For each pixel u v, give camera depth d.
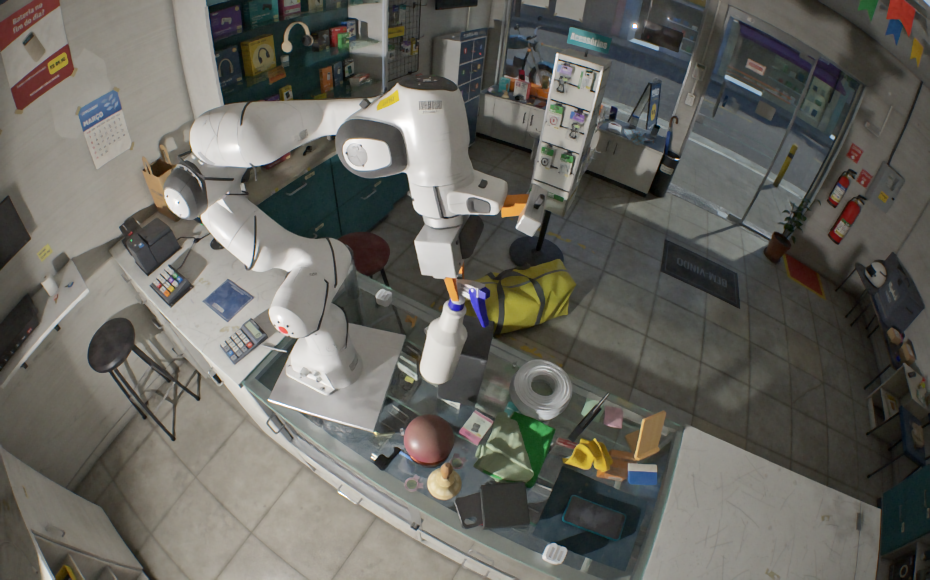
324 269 0.776
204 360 1.777
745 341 2.492
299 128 0.546
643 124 5.287
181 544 1.310
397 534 1.557
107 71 0.922
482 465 0.902
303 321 0.714
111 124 1.070
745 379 2.256
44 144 0.791
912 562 0.796
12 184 0.703
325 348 0.887
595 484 0.886
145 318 1.649
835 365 2.376
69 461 1.247
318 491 1.647
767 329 2.597
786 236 3.368
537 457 0.922
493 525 0.774
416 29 2.602
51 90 0.711
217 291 1.203
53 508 0.764
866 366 2.382
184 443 1.674
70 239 1.083
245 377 1.005
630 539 0.785
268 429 1.465
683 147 3.494
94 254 1.236
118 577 0.922
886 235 2.436
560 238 3.068
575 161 2.121
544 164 2.198
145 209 1.436
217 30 1.207
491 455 0.917
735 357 2.383
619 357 2.327
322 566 1.405
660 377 2.241
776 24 2.072
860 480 1.632
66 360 1.196
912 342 1.905
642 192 3.671
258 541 1.425
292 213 2.011
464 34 2.777
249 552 1.379
